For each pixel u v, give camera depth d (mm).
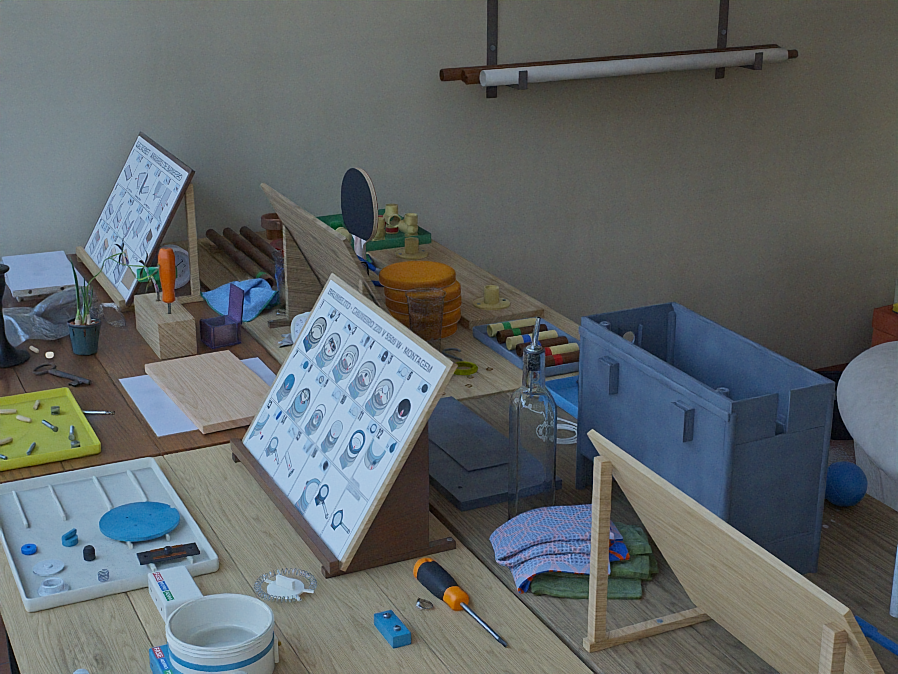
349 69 3433
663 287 4058
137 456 2192
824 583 1817
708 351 1995
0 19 3047
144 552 1864
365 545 1839
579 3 3654
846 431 4193
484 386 2471
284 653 1661
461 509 2009
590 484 2092
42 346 2667
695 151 3960
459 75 3507
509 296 2886
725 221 4083
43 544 1912
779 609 1397
